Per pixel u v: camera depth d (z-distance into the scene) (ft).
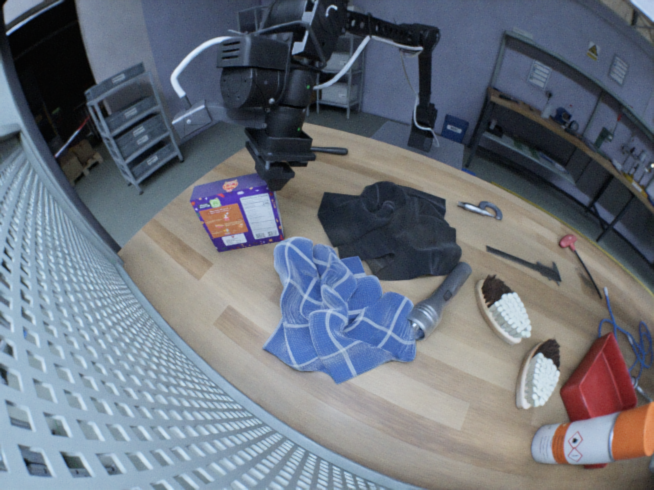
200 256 1.300
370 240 1.322
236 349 0.984
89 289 0.449
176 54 5.924
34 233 0.265
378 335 0.994
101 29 2.698
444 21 5.272
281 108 0.758
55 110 6.781
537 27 3.415
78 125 11.838
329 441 0.759
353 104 9.207
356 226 1.369
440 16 5.183
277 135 0.839
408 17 5.781
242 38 0.456
